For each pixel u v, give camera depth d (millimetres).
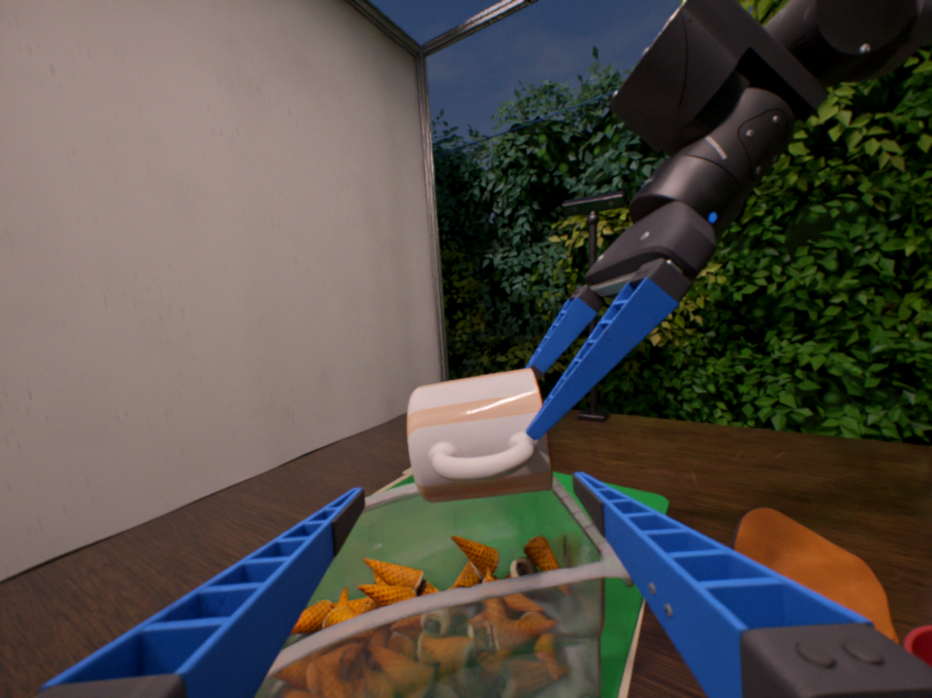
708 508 490
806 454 629
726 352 1944
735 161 224
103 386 497
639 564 104
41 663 326
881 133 1635
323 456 740
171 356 560
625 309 193
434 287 1078
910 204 1521
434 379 1104
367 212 864
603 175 2008
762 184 1811
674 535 103
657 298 191
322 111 760
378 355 908
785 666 58
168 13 546
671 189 228
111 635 349
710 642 73
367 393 885
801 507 482
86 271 479
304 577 107
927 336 1442
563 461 653
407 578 329
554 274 2148
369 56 856
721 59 218
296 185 720
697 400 1966
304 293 743
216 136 599
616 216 2226
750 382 1793
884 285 1662
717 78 218
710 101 228
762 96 223
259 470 675
